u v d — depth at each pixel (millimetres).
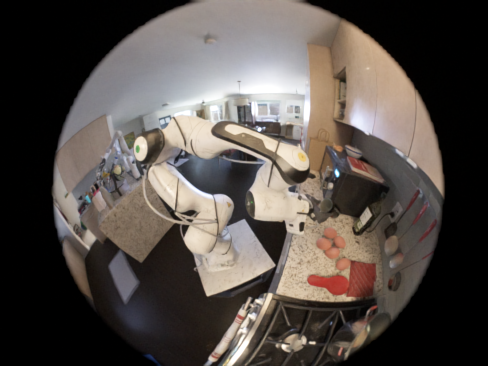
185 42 374
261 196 279
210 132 243
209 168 3156
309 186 842
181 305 728
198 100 4807
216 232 352
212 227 346
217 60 1022
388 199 364
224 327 590
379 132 233
